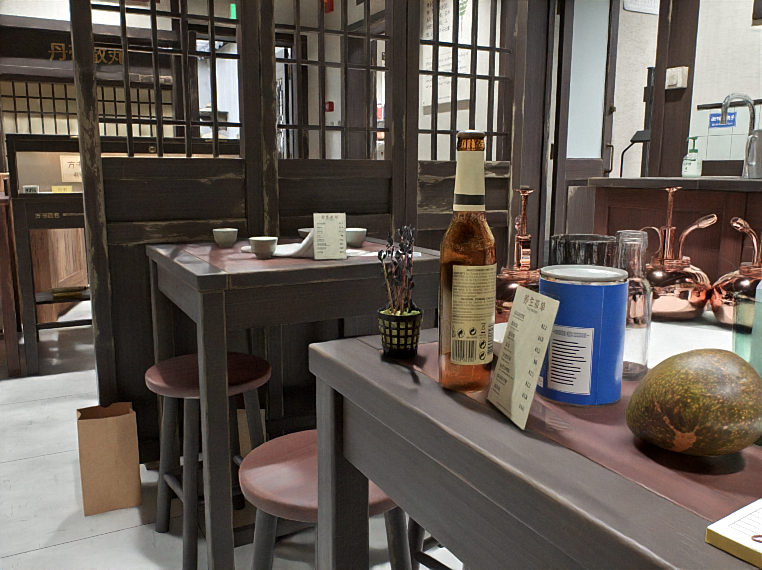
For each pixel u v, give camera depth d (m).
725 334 0.795
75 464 2.098
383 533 1.704
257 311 1.331
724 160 2.674
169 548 1.634
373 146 5.983
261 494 0.986
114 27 5.150
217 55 1.900
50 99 5.136
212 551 1.352
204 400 1.299
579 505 0.391
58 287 4.119
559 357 0.555
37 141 2.875
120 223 1.834
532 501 0.421
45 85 5.111
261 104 1.961
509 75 2.393
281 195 2.055
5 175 3.852
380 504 0.973
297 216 2.090
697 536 0.358
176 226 1.905
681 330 0.814
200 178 1.917
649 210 2.350
